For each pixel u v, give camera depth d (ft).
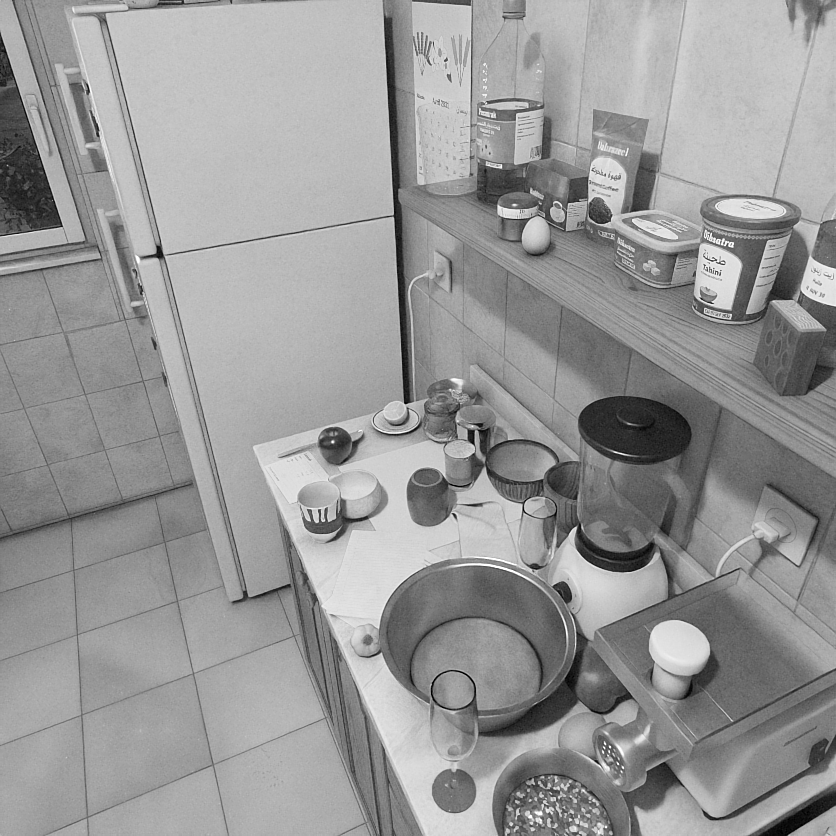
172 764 6.127
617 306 2.814
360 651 3.501
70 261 7.371
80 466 8.643
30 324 7.578
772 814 2.843
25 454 8.273
